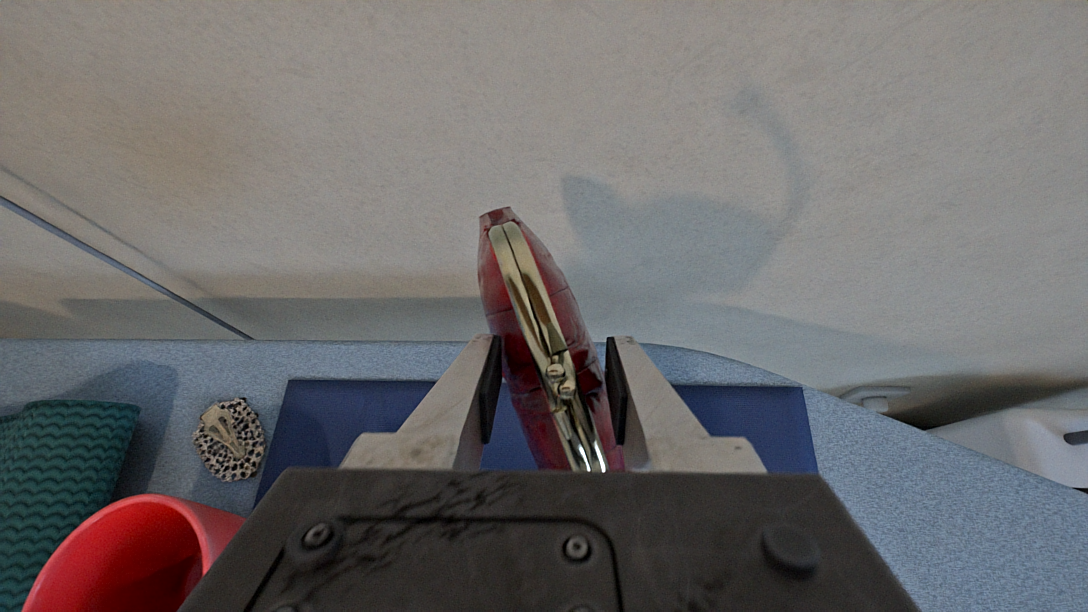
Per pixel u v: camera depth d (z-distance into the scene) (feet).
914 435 1.107
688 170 1.133
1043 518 1.015
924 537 1.020
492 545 0.181
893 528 1.032
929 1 0.750
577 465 0.409
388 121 1.026
